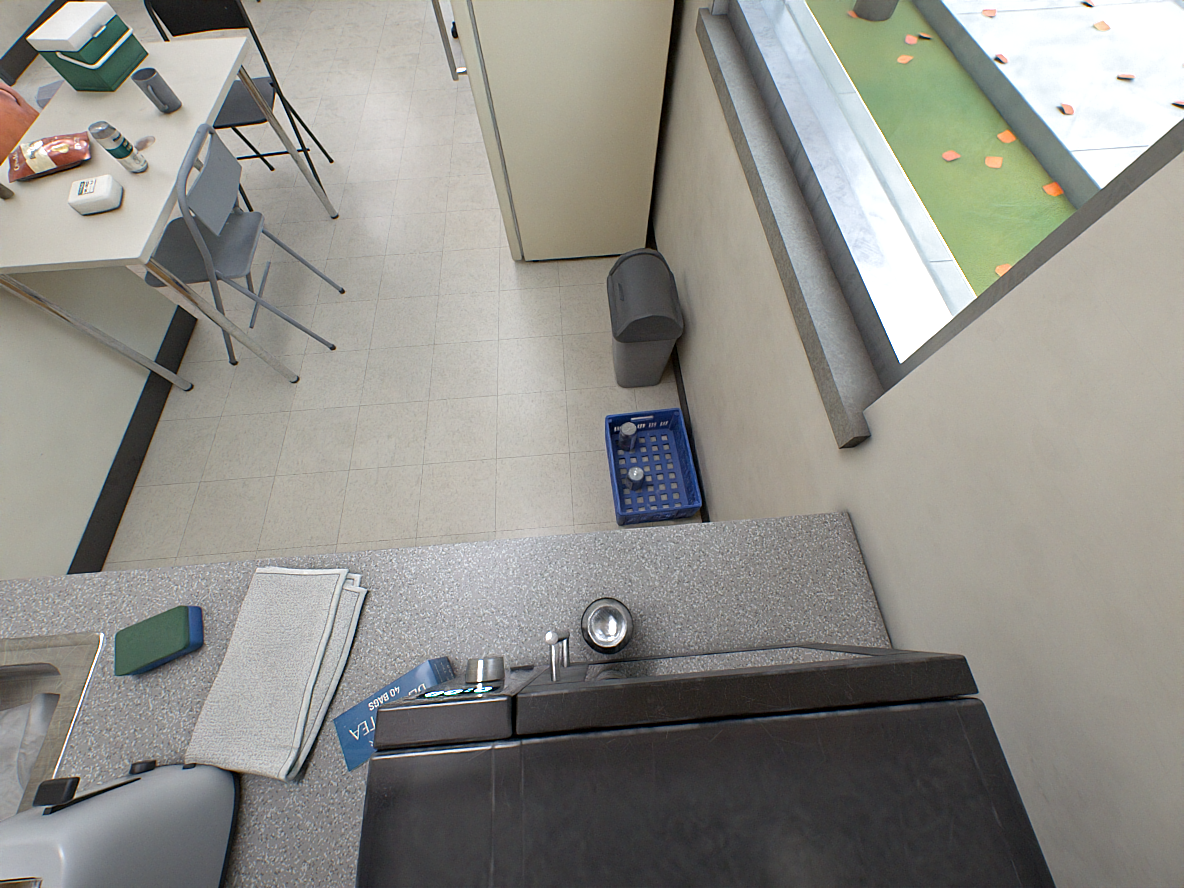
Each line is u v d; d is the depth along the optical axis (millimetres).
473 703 334
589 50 1353
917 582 549
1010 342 407
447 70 2884
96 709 587
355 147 2557
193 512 1644
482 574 652
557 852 295
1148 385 310
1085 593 361
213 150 1386
